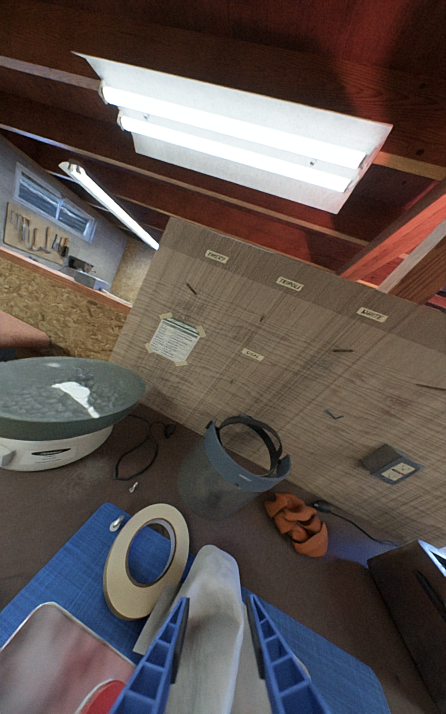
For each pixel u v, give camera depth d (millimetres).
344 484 490
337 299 382
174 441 496
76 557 229
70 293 583
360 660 246
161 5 563
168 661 53
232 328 457
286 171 663
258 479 278
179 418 579
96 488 312
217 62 593
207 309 460
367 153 544
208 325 471
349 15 454
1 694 89
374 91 522
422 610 281
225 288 435
